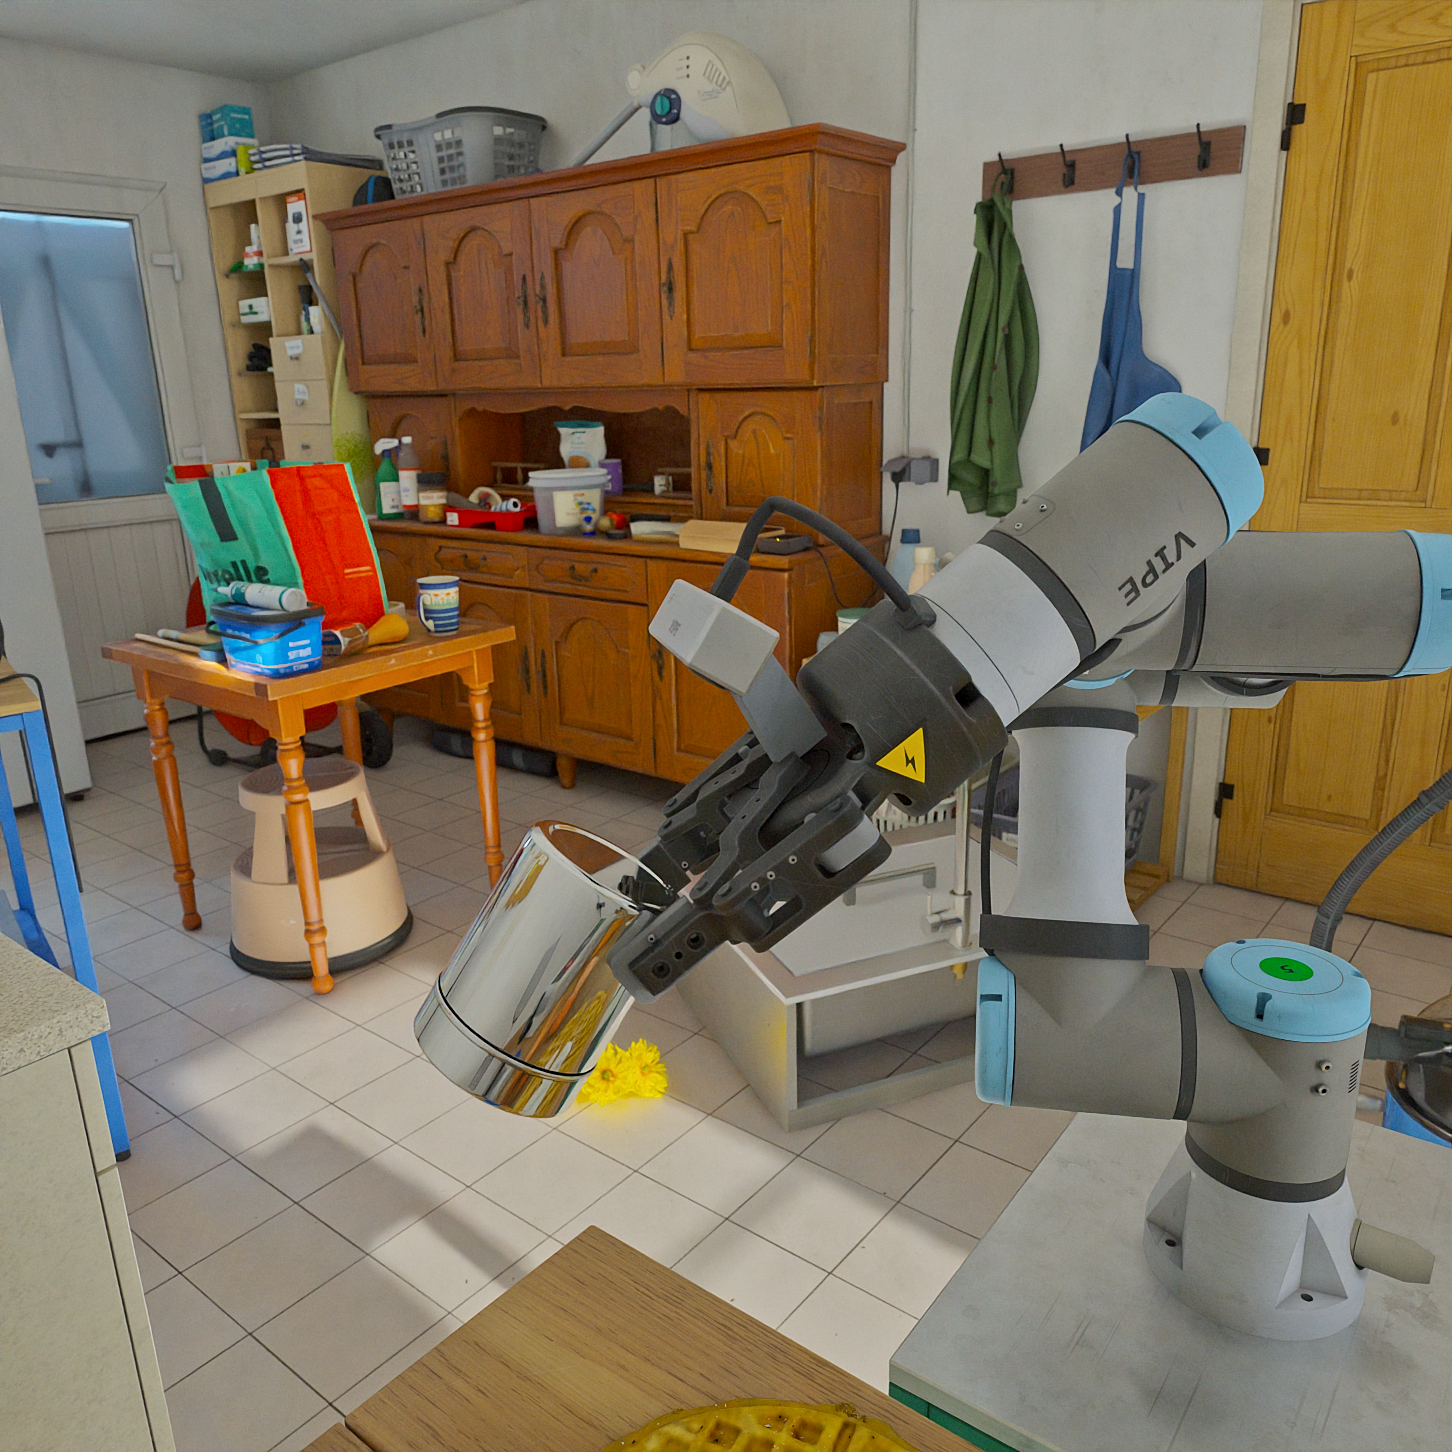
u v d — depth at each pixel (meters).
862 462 3.340
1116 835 0.713
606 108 3.732
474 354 3.833
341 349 4.337
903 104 3.121
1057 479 0.453
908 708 0.424
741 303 3.130
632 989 0.422
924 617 0.429
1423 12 2.392
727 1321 0.548
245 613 2.392
